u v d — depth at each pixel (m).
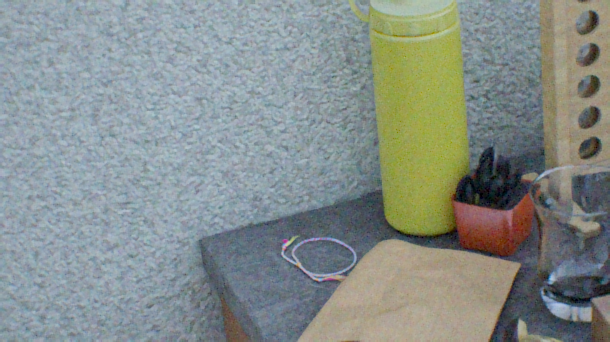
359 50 1.532
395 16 1.420
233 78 1.502
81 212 1.505
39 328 1.538
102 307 1.551
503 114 1.610
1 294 1.512
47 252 1.510
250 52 1.497
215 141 1.521
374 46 1.449
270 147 1.542
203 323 1.593
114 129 1.484
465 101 1.484
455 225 1.508
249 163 1.541
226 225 1.559
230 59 1.493
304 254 1.505
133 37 1.455
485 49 1.574
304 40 1.509
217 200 1.546
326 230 1.538
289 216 1.565
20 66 1.432
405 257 1.455
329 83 1.535
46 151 1.471
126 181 1.508
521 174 1.475
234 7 1.474
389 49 1.435
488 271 1.439
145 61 1.467
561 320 1.383
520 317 1.333
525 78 1.602
